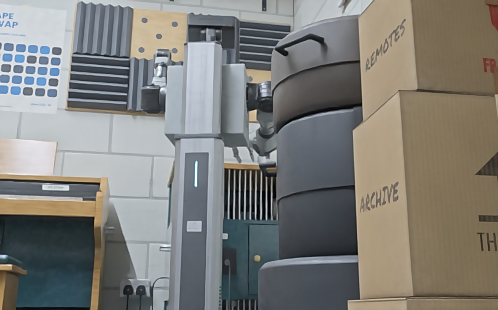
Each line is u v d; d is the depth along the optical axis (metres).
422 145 0.874
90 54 3.211
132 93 3.173
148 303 2.947
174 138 2.036
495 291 0.832
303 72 1.269
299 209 1.216
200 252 1.913
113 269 2.955
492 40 0.958
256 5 3.536
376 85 1.039
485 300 0.821
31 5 3.239
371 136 0.996
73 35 3.234
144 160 3.138
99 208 2.444
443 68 0.919
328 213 1.166
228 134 2.158
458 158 0.878
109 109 3.154
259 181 2.951
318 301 1.086
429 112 0.891
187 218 1.947
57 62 3.181
